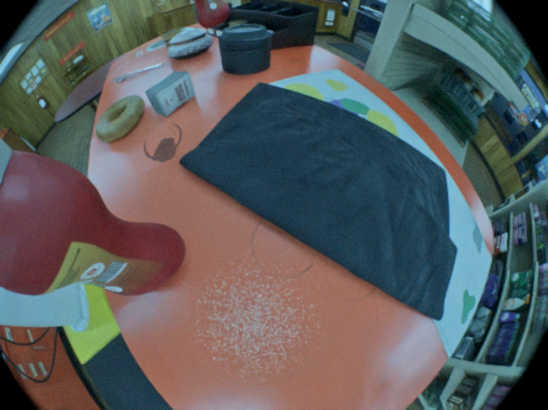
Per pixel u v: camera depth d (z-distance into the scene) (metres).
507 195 1.064
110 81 0.322
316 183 0.176
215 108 0.223
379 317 0.127
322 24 2.372
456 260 0.141
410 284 0.131
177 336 0.120
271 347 0.121
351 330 0.124
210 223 0.162
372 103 0.242
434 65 0.403
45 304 0.082
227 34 0.195
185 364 0.109
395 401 0.077
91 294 0.182
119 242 0.070
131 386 0.547
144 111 0.231
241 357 0.116
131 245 0.080
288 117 0.212
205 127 0.208
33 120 1.123
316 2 1.800
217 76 0.262
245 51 0.218
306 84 0.251
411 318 0.122
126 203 0.168
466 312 0.108
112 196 0.171
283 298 0.138
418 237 0.153
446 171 0.196
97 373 0.506
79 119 1.671
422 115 0.364
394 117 0.233
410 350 0.107
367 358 0.111
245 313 0.132
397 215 0.163
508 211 0.648
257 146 0.193
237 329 0.127
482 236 0.152
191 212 0.165
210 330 0.125
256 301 0.137
